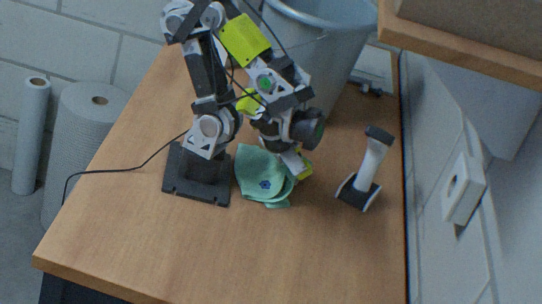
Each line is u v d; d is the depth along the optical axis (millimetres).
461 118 1415
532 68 900
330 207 1535
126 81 2626
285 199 1516
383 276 1383
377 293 1341
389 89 2030
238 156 1607
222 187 1510
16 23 2641
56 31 2610
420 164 1618
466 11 924
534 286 871
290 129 1357
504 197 1061
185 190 1481
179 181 1502
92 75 2654
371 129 1455
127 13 2499
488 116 1044
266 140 1423
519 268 931
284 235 1433
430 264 1317
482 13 919
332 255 1408
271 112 1344
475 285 1066
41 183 2949
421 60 1952
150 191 1476
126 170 1512
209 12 1347
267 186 1536
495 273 1006
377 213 1546
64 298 1331
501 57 910
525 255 925
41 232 2716
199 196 1473
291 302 1285
